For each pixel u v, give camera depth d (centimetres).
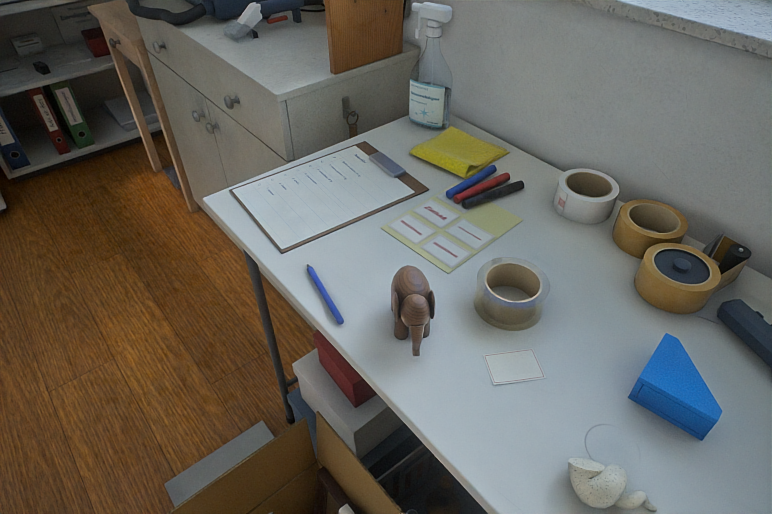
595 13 89.2
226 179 164.3
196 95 151.1
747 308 72.4
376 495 86.1
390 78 126.3
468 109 123.2
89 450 140.6
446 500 124.8
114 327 172.3
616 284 80.7
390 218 93.4
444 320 75.6
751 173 80.9
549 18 96.4
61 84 225.0
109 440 142.7
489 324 75.0
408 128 117.5
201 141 167.7
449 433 62.5
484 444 61.5
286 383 134.8
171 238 205.8
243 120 130.3
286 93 109.4
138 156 251.3
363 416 109.9
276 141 119.8
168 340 168.1
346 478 94.5
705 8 78.7
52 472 136.2
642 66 86.8
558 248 87.0
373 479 84.9
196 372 158.9
